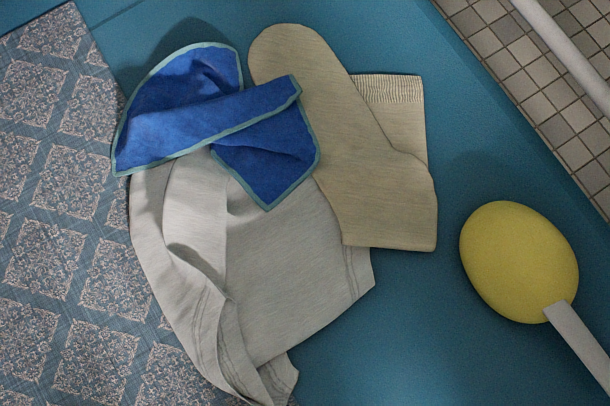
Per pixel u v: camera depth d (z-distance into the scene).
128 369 0.601
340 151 0.654
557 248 0.588
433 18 0.703
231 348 0.592
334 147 0.658
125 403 0.593
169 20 0.701
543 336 0.610
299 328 0.597
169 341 0.608
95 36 0.697
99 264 0.628
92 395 0.595
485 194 0.648
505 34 1.316
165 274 0.623
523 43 1.311
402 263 0.630
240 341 0.593
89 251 0.631
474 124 0.668
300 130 0.654
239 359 0.585
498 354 0.606
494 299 0.598
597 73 0.619
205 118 0.643
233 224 0.617
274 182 0.635
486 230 0.600
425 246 0.622
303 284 0.619
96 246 0.633
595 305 0.618
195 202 0.611
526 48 1.308
